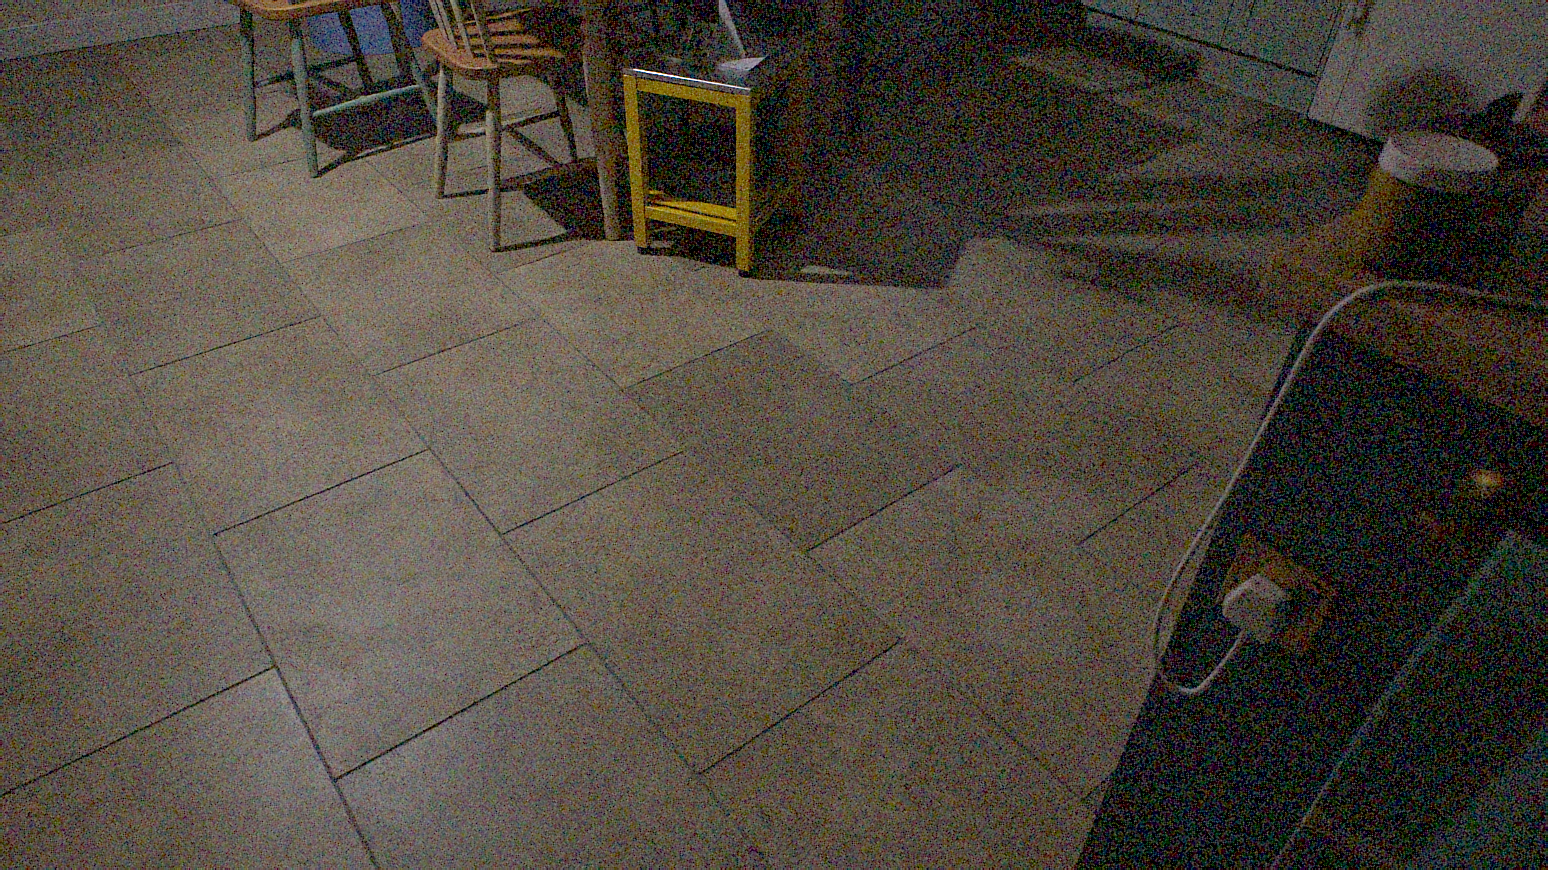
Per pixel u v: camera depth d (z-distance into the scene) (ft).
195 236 8.462
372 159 9.766
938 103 11.339
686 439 6.502
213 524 5.781
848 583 5.549
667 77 7.368
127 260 8.118
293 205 8.956
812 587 5.518
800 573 5.598
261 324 7.433
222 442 6.358
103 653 5.045
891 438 6.564
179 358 7.065
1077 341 7.538
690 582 5.524
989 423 6.718
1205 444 6.600
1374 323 2.258
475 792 4.497
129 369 6.947
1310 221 9.230
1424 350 2.195
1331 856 2.662
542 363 7.132
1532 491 2.191
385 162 9.719
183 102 10.786
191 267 8.057
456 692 4.915
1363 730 2.402
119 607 5.281
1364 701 2.724
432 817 4.397
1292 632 2.789
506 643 5.160
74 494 5.948
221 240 8.419
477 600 5.382
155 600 5.325
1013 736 4.800
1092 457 6.465
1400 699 2.300
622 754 4.668
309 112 9.146
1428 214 2.174
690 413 6.720
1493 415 2.195
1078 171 9.973
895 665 5.114
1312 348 2.323
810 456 6.399
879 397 6.916
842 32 11.856
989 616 5.387
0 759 4.565
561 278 8.071
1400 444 2.381
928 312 7.808
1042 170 9.969
